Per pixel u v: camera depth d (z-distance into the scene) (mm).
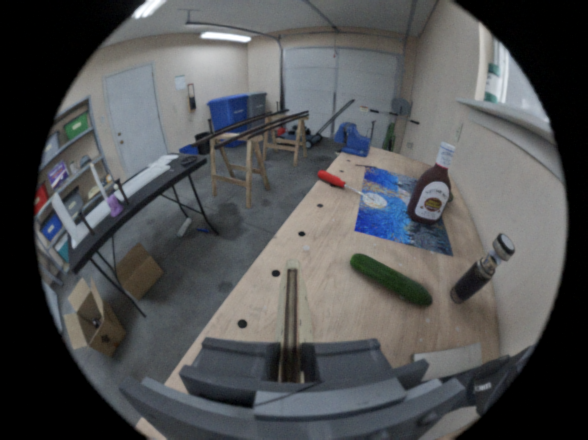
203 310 1068
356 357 51
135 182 925
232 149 3303
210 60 2421
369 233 437
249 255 1461
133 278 952
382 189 595
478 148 482
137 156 2046
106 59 688
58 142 544
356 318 282
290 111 3782
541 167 139
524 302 146
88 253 479
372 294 316
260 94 3335
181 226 1684
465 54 415
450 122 798
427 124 1376
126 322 835
